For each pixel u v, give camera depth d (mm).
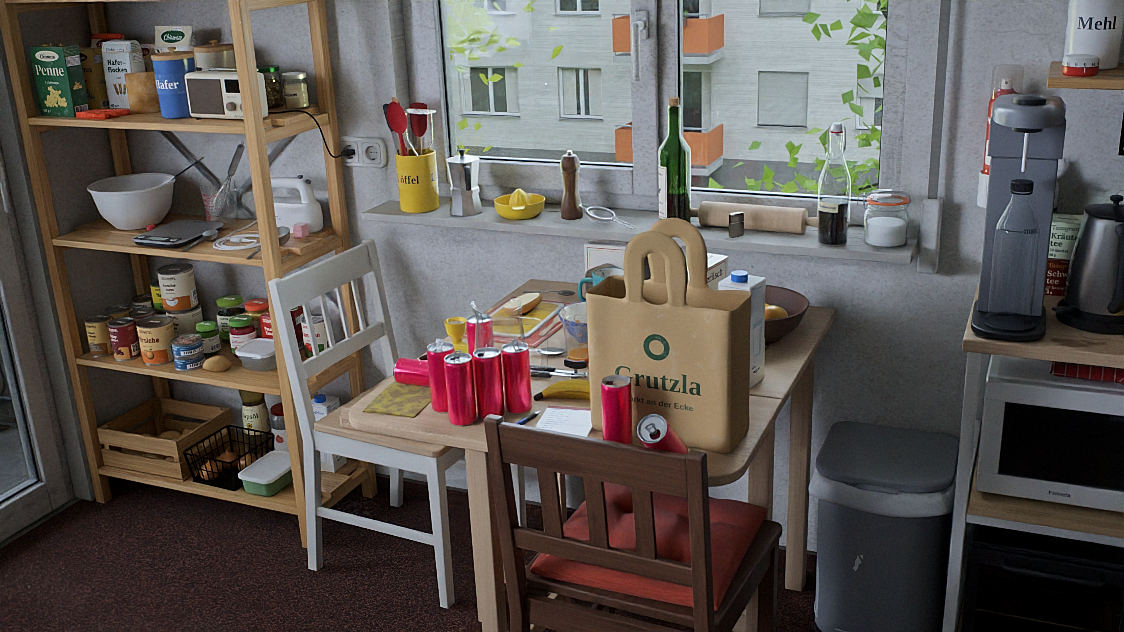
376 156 3056
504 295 3043
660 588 2055
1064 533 2186
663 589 2052
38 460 3316
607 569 2105
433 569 3024
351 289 3192
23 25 3051
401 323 3210
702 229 2687
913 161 2504
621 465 1880
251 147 2763
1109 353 2033
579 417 2141
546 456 1945
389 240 3132
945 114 2444
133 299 3422
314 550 3011
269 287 2774
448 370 2098
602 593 2100
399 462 2771
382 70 2962
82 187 3299
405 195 2923
